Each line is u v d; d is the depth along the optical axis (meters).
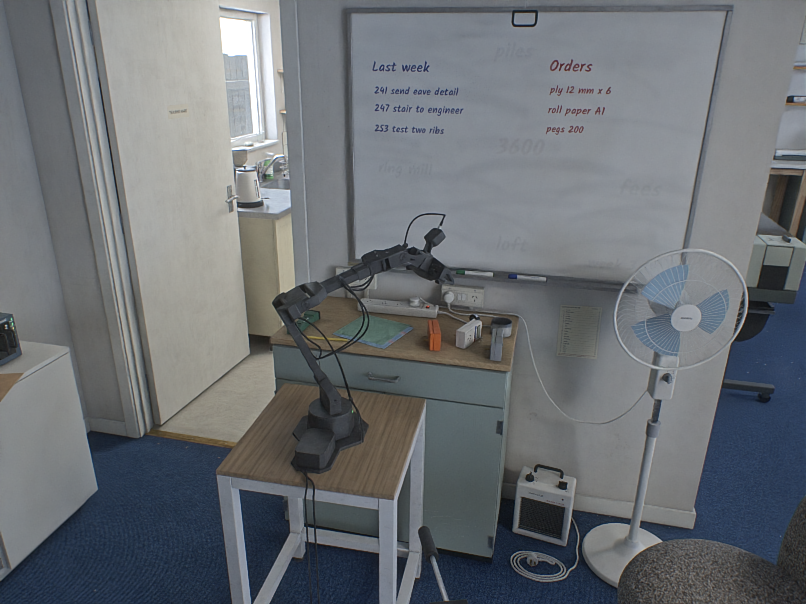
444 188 2.208
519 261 2.237
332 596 2.131
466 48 2.025
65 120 2.487
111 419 3.016
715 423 3.181
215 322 3.442
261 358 3.816
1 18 2.371
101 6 2.419
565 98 2.008
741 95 1.897
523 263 2.237
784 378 3.645
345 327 2.175
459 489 2.121
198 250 3.212
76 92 2.416
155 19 2.710
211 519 2.480
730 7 1.810
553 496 2.293
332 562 2.275
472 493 2.114
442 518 2.183
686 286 2.139
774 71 1.854
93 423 3.038
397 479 1.581
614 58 1.933
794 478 2.766
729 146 1.954
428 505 2.177
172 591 2.144
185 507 2.545
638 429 2.373
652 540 2.353
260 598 1.952
